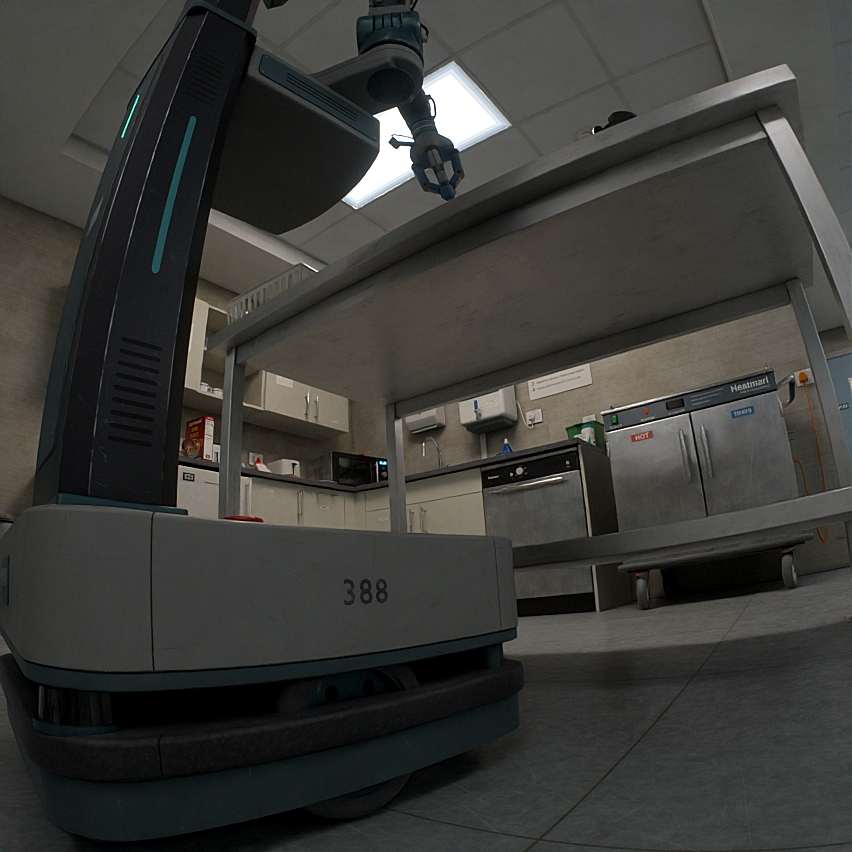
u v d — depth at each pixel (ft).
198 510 8.662
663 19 6.650
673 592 8.946
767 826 0.840
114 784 0.780
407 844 1.056
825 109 7.464
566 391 11.681
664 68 7.626
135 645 0.897
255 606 1.126
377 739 1.274
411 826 1.164
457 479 10.547
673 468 7.762
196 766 0.892
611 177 2.615
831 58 6.332
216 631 1.038
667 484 7.765
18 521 1.015
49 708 0.794
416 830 1.138
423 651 1.468
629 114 2.718
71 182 8.219
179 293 1.536
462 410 12.343
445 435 13.348
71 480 1.200
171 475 1.427
